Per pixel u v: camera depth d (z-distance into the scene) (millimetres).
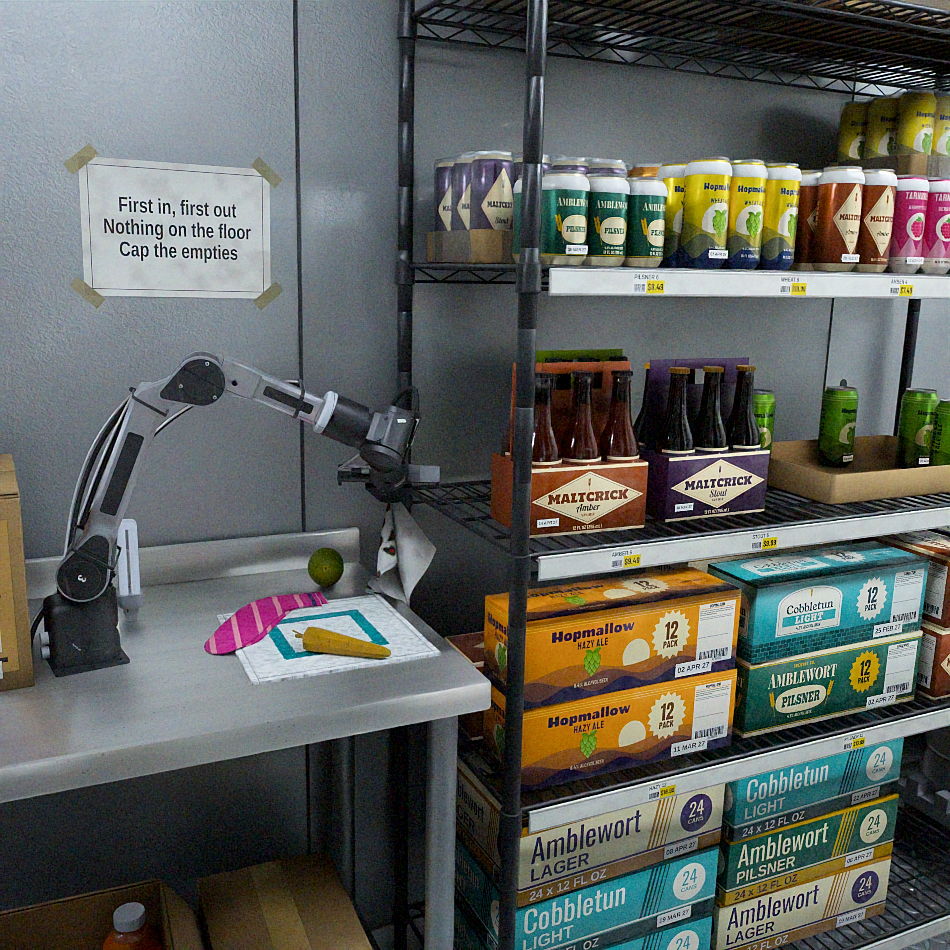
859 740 1622
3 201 1355
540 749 1395
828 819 1722
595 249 1295
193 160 1451
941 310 2188
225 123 1459
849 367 2103
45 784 989
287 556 1607
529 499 1247
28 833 1549
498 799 1384
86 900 1386
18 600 1128
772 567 1611
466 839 1600
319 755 1744
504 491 1408
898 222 1556
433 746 1233
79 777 1003
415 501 1663
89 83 1371
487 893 1533
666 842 1567
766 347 1993
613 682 1425
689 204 1376
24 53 1330
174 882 1674
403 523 1482
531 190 1160
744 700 1565
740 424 1498
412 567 1475
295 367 1581
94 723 1067
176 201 1450
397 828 1782
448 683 1189
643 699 1456
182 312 1488
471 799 1570
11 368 1403
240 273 1512
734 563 1628
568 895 1495
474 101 1619
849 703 1663
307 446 1617
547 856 1456
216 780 1669
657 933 1595
